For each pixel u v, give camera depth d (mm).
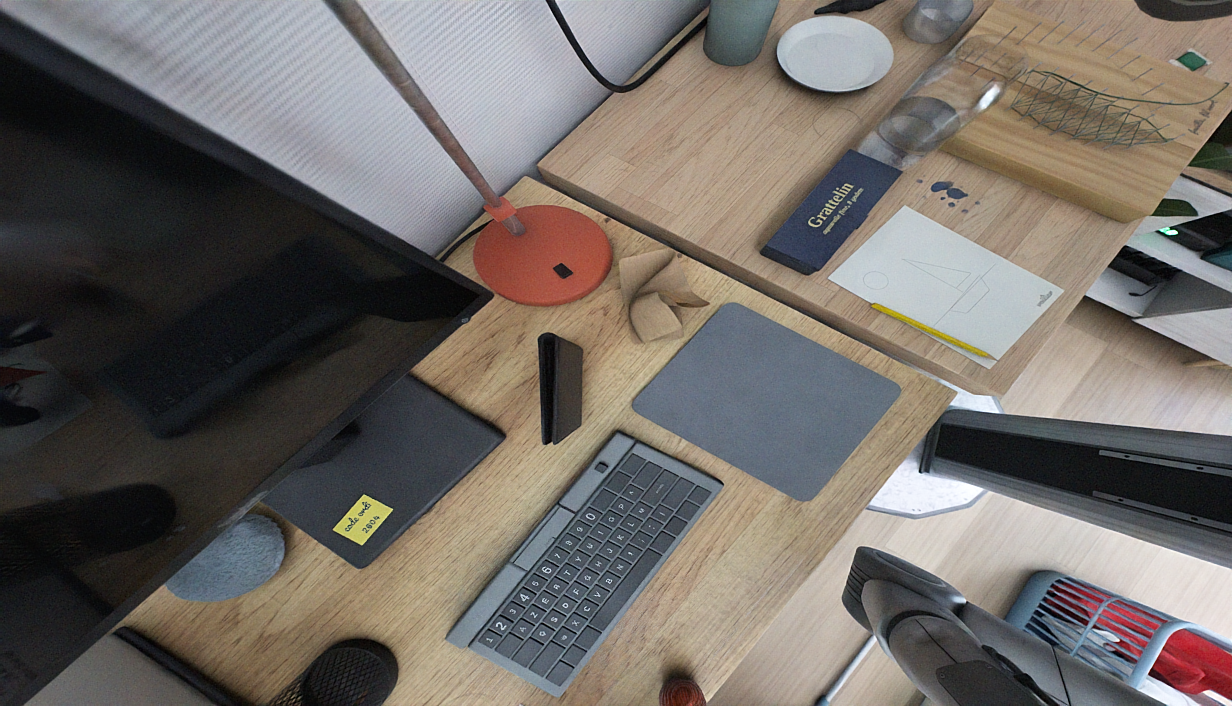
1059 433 536
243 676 266
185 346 98
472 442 277
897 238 314
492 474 287
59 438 92
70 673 233
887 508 736
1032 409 1017
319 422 173
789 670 920
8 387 77
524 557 261
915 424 291
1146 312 931
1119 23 348
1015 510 976
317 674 237
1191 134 310
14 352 73
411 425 279
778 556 277
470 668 266
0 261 63
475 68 231
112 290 77
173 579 251
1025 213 318
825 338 302
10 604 122
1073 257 312
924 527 971
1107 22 348
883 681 915
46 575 124
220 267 89
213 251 85
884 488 741
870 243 314
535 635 255
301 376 140
